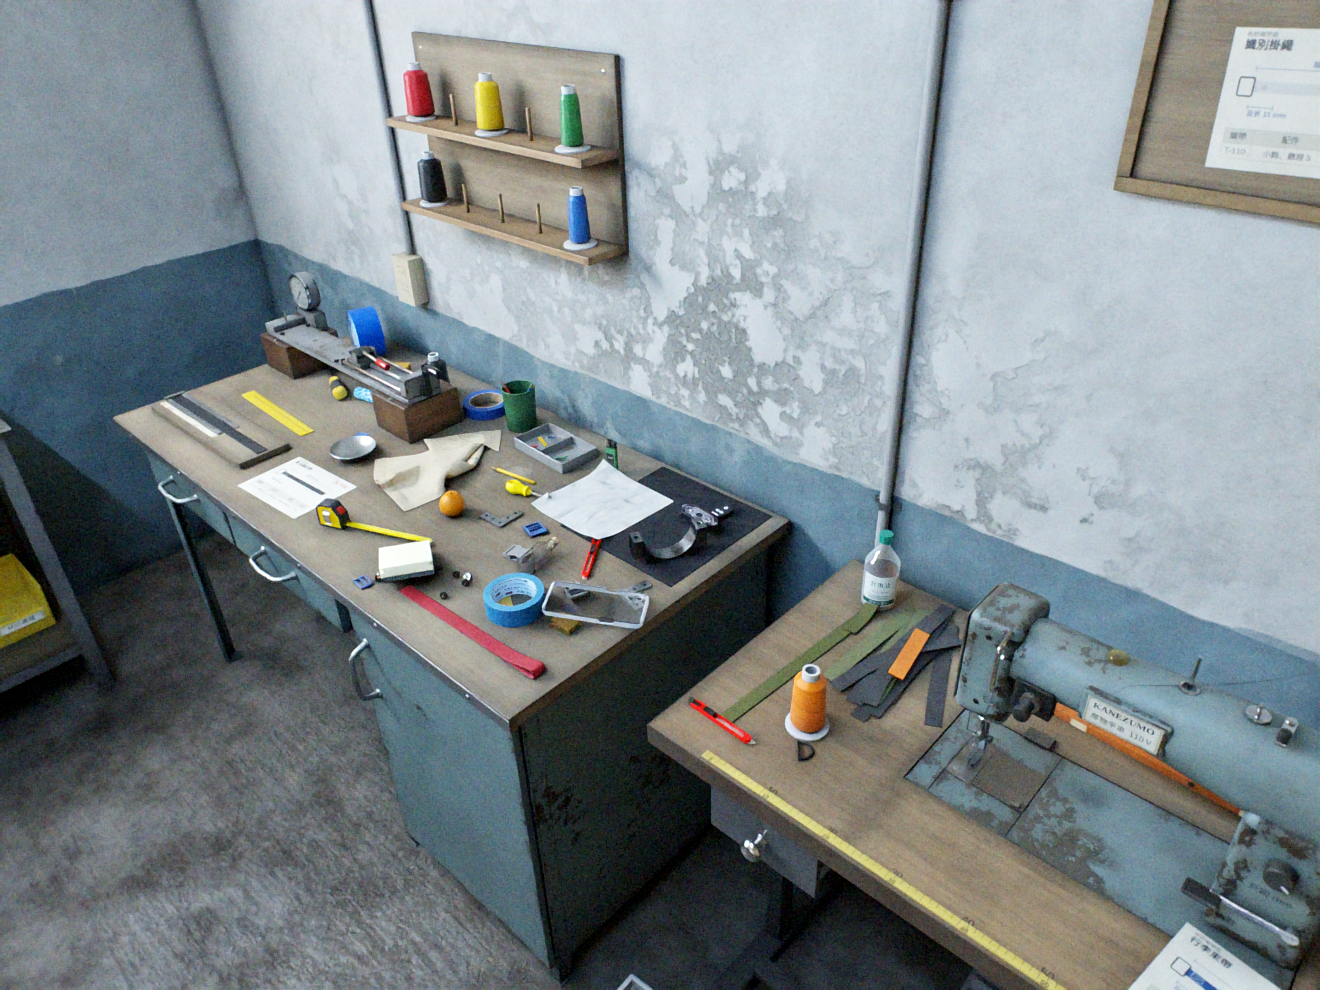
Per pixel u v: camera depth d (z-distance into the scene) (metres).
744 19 1.481
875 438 1.643
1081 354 1.332
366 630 1.758
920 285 1.461
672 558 1.752
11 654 2.485
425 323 2.515
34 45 2.425
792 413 1.751
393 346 2.619
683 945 1.947
